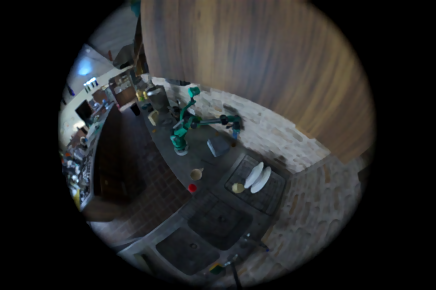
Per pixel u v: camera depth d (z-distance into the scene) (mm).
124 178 984
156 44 181
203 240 239
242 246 190
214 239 286
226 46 93
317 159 289
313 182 241
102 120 990
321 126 64
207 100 724
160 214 760
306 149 339
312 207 139
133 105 2230
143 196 890
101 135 745
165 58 208
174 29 103
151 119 836
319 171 238
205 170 604
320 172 226
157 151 1597
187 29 94
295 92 75
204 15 59
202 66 149
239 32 66
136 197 825
